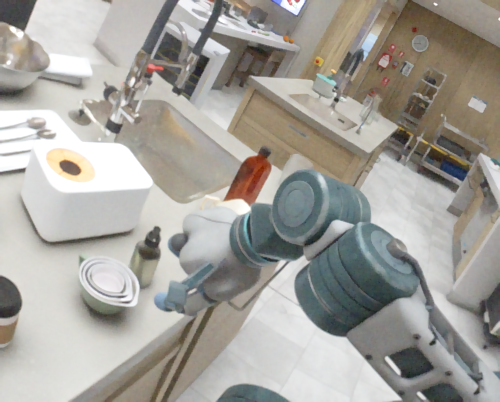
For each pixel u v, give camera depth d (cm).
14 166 50.2
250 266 31.9
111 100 81.8
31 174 45.0
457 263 303.7
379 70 721.7
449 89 702.9
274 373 119.7
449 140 664.0
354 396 125.7
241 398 27.1
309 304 24.1
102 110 100.4
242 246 31.6
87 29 347.7
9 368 19.2
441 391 22.5
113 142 81.4
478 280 256.7
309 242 28.6
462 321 232.5
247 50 499.2
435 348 22.9
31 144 59.7
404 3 723.5
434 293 259.3
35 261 37.7
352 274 24.3
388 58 717.3
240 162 125.4
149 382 54.0
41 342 26.4
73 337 31.1
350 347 160.6
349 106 352.4
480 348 204.2
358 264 24.5
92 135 81.4
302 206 29.8
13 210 42.4
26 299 30.5
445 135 688.6
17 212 42.8
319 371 133.4
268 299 168.3
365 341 23.3
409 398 21.9
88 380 26.5
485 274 257.1
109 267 43.7
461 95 698.8
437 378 22.1
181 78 103.3
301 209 29.7
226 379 103.5
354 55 289.3
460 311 246.2
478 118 688.2
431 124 694.7
